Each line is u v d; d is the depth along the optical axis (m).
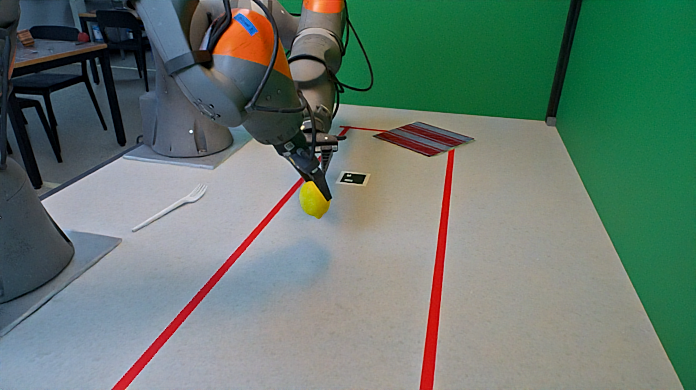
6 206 0.765
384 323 0.755
